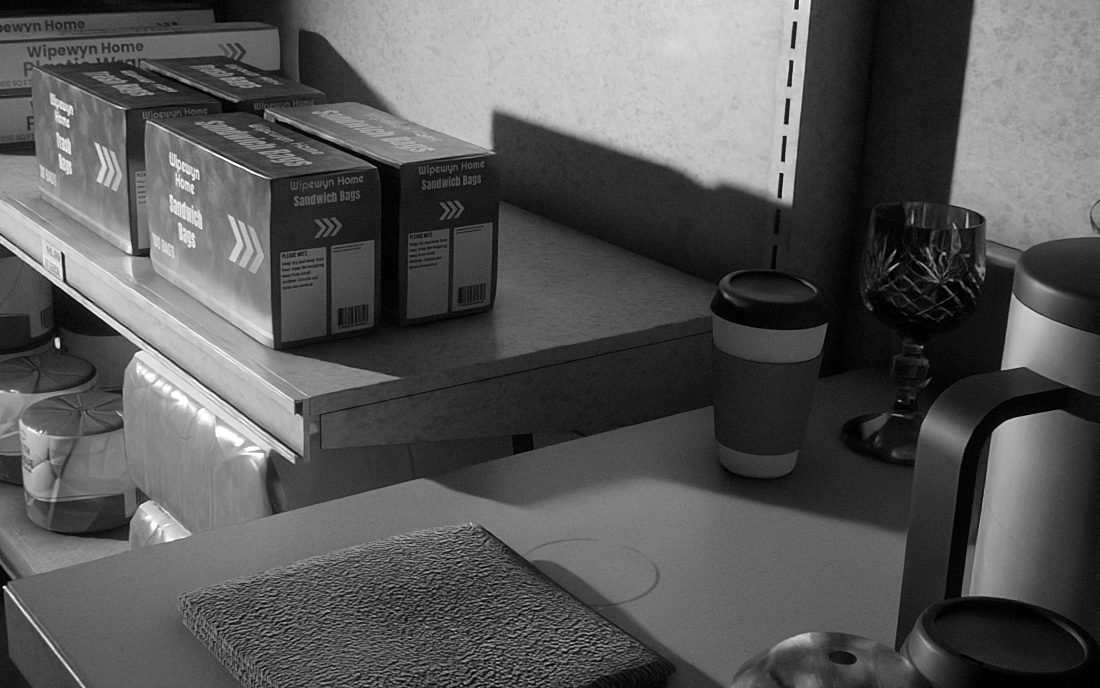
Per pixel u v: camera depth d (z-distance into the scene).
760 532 0.806
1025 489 0.566
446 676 0.633
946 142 1.016
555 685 0.636
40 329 1.597
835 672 0.431
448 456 1.072
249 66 1.278
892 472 0.887
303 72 1.603
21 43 1.402
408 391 0.916
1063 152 0.945
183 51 1.495
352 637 0.657
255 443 1.019
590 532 0.797
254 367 0.918
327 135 1.035
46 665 0.684
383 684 0.618
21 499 1.485
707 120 1.114
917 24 1.020
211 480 1.066
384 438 0.917
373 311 0.978
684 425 0.941
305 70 1.599
